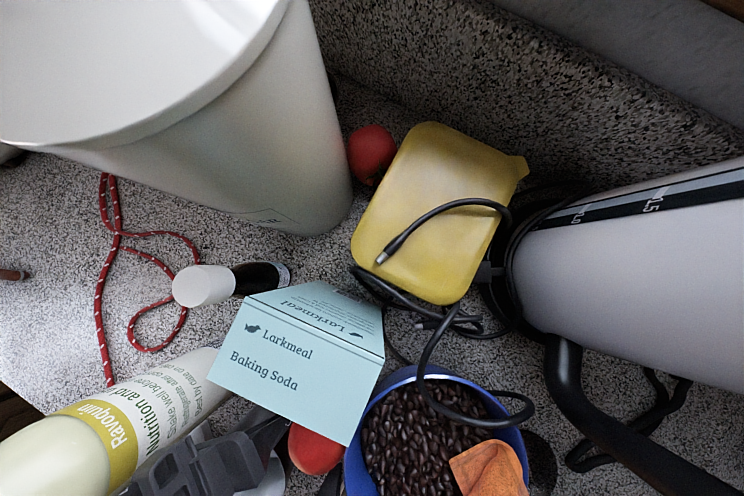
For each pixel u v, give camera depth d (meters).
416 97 0.205
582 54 0.122
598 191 0.194
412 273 0.140
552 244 0.133
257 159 0.073
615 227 0.101
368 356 0.088
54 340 0.201
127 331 0.196
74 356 0.199
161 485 0.076
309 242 0.211
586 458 0.191
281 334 0.089
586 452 0.185
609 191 0.126
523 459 0.129
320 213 0.154
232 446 0.086
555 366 0.139
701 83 0.112
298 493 0.187
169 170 0.062
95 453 0.079
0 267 0.208
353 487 0.131
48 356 0.199
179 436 0.113
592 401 0.196
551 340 0.150
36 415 0.539
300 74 0.066
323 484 0.144
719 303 0.068
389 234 0.143
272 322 0.090
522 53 0.131
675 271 0.077
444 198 0.145
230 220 0.213
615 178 0.174
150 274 0.208
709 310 0.070
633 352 0.103
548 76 0.135
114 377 0.197
